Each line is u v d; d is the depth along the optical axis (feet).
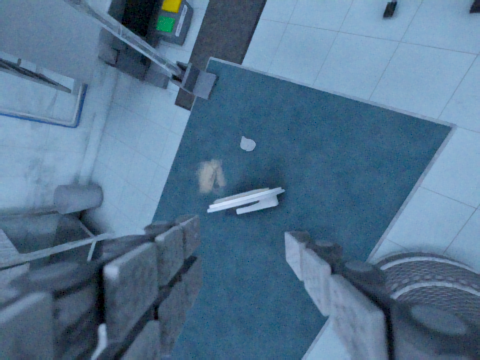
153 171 5.404
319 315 1.504
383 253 3.274
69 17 2.970
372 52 3.273
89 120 5.819
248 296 1.746
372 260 3.340
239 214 1.765
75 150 5.867
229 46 4.330
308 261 0.264
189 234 0.329
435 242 2.998
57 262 6.368
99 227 6.470
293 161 1.558
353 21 3.375
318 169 1.483
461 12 2.823
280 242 1.616
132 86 5.670
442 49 2.915
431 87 2.976
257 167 1.684
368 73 3.303
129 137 5.772
